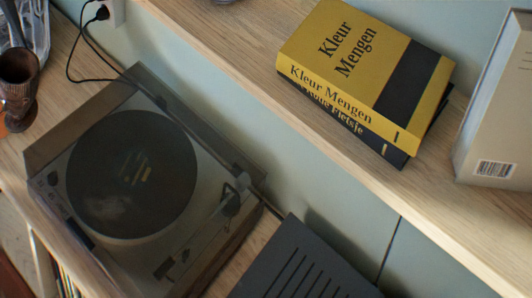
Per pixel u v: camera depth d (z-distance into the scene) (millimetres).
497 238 689
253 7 966
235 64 864
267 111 1230
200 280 1106
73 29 1677
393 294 1162
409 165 756
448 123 815
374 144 760
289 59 795
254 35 915
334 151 770
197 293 1116
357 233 1170
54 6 1788
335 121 800
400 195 721
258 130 1278
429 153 773
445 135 798
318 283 1064
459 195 729
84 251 1129
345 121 785
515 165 715
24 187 1291
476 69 844
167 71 1458
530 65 629
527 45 615
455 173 747
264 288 1049
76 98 1490
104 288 1143
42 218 1240
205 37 902
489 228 698
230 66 863
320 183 1194
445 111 831
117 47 1598
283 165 1261
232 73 865
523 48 618
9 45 1479
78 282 1149
